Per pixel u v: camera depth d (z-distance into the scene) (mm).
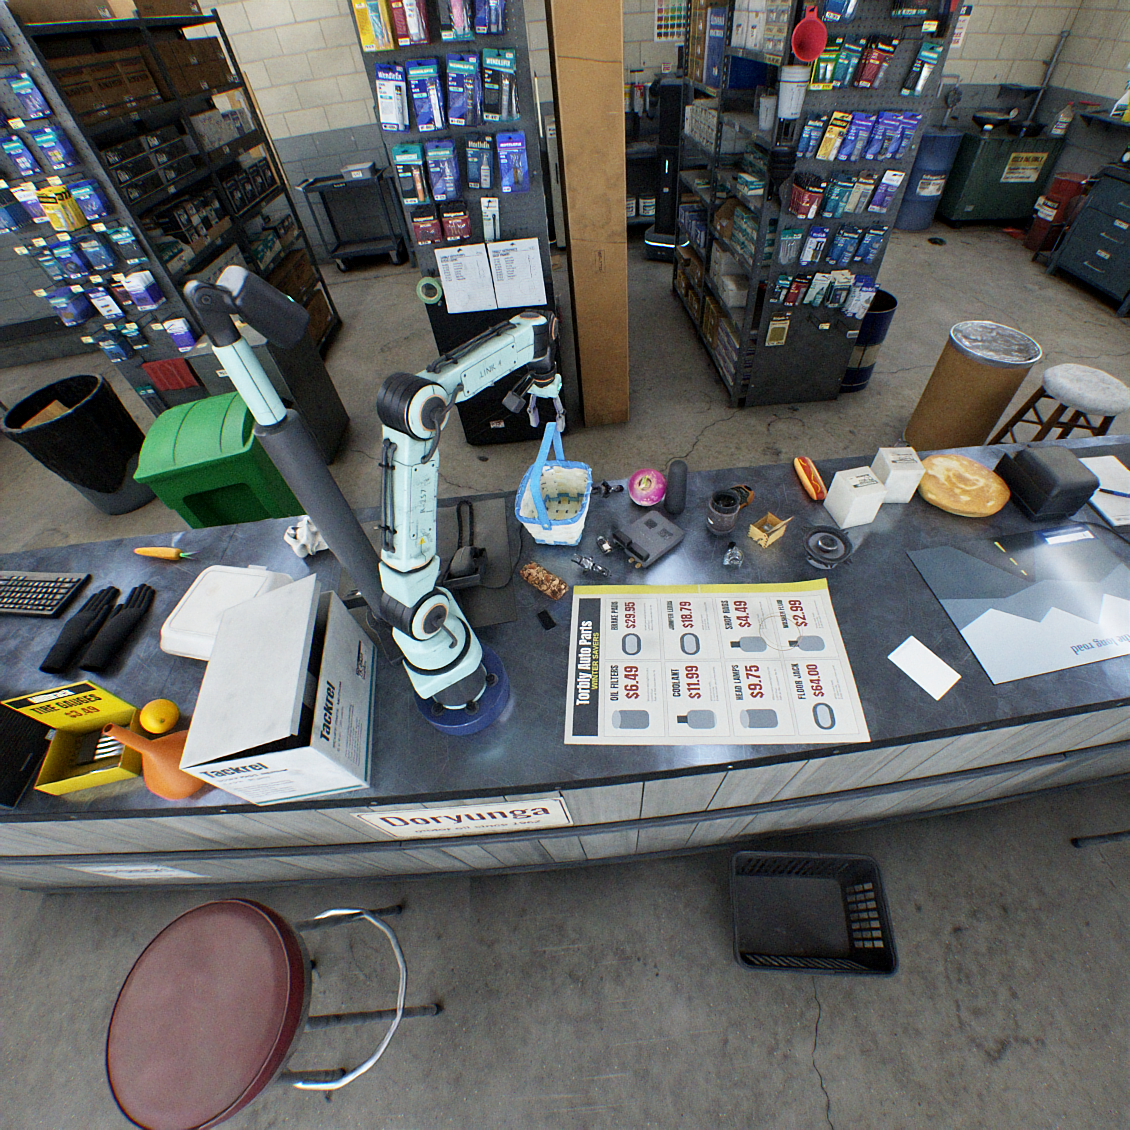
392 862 1329
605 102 1911
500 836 1099
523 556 1148
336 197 4945
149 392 2706
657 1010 1336
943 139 4442
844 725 852
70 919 1526
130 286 2199
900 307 3921
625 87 4196
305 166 4698
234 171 2986
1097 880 1430
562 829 1101
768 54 1959
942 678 893
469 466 2917
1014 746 999
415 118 1811
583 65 1812
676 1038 1292
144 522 2816
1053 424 2066
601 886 1553
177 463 1870
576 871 1584
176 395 2790
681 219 3720
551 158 4386
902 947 1381
